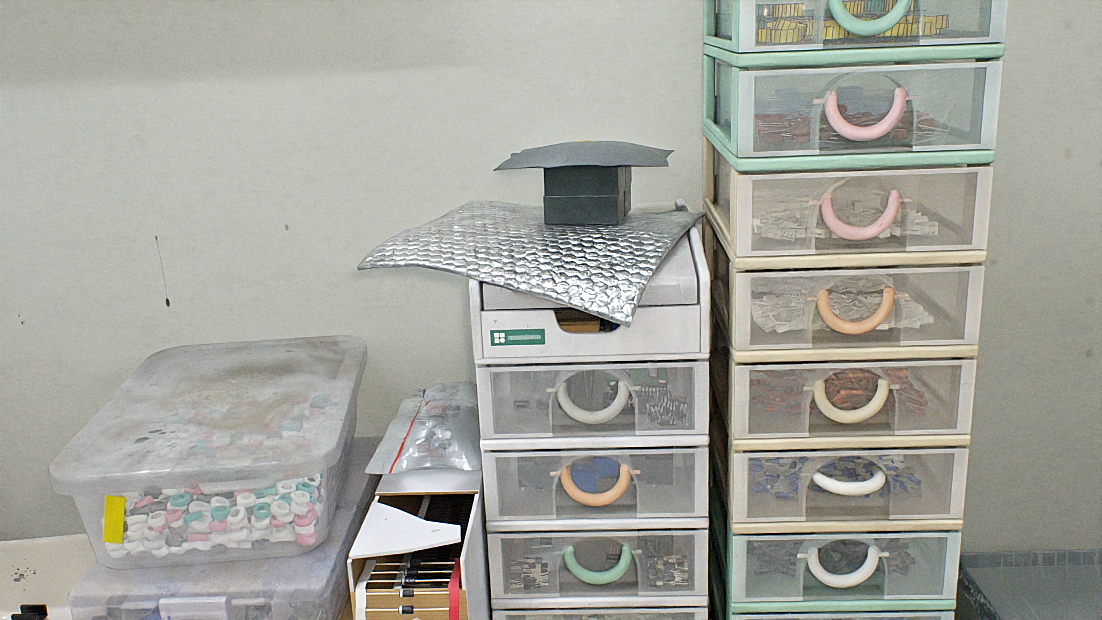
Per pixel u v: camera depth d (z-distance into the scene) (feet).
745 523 2.208
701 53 2.626
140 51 2.676
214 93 2.701
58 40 2.675
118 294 2.879
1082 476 2.937
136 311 2.892
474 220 2.406
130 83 2.701
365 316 2.871
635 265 2.098
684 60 2.632
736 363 2.114
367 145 2.728
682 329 2.107
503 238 2.245
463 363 2.903
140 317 2.897
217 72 2.685
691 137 2.690
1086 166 2.676
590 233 2.257
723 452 2.559
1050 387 2.861
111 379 2.957
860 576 2.247
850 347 2.093
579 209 2.346
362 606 1.997
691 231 2.274
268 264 2.836
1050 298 2.785
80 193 2.795
